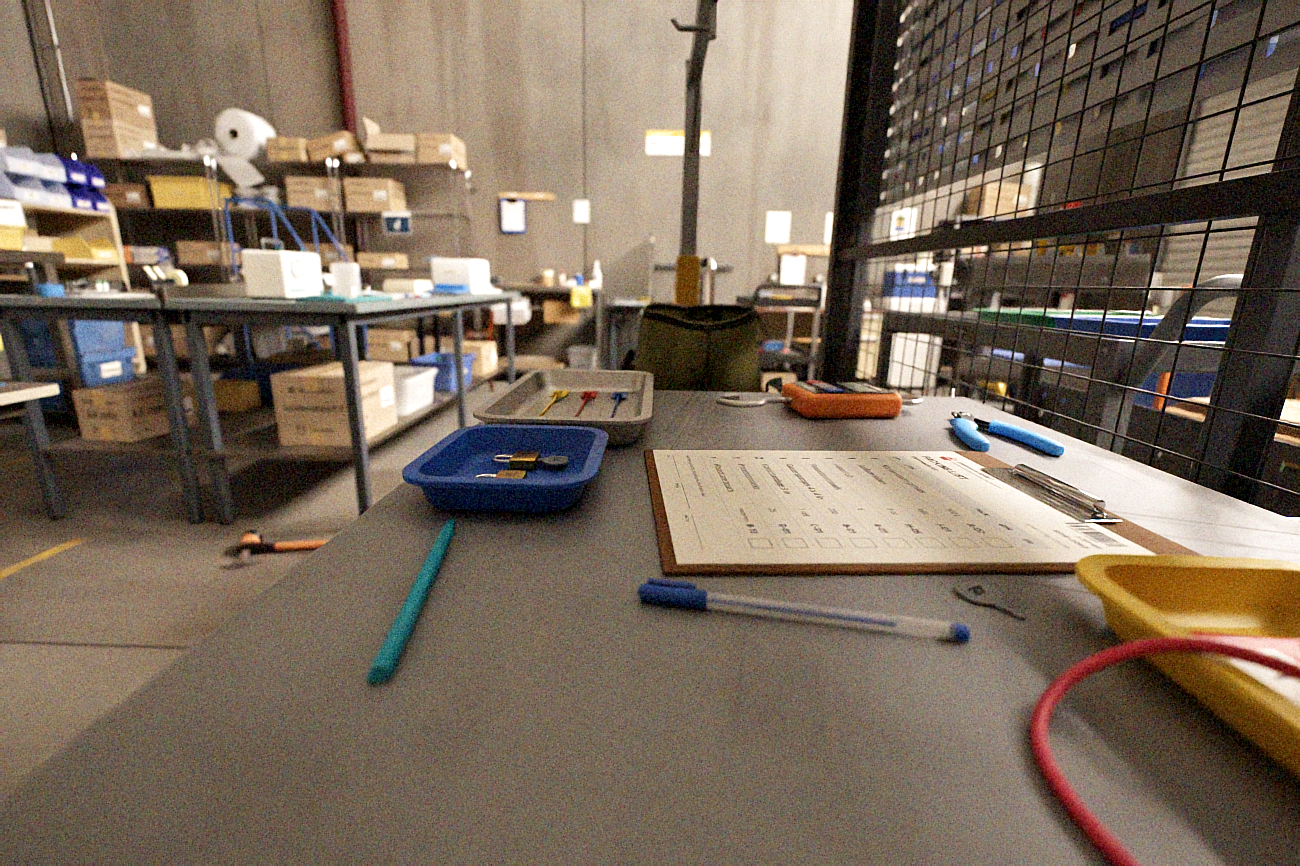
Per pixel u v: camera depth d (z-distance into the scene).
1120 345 0.744
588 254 5.744
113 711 0.203
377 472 2.869
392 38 5.313
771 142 5.452
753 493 0.414
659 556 0.326
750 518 0.370
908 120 1.345
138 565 1.913
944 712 0.210
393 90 5.421
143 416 2.293
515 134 5.489
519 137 5.495
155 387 2.339
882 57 1.395
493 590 0.287
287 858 0.153
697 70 1.268
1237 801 0.176
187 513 2.224
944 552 0.328
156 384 2.381
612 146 5.494
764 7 5.179
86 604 1.683
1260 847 0.161
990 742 0.197
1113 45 0.725
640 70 5.329
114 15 5.323
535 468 0.464
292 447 2.231
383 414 2.500
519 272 5.804
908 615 0.272
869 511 0.385
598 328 5.234
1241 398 0.509
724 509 0.384
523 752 0.189
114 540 2.087
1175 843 0.162
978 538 0.347
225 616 1.638
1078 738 0.199
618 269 5.773
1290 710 0.175
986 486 0.439
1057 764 0.188
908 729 0.202
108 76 5.451
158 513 2.329
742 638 0.252
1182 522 0.389
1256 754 0.194
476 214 5.677
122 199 5.177
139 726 0.196
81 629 1.565
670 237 5.685
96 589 1.763
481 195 5.632
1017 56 0.921
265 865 0.151
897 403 0.669
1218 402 0.501
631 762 0.186
